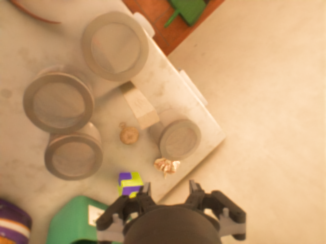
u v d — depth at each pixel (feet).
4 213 0.956
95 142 0.883
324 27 1.682
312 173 1.108
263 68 1.874
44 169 1.033
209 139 1.416
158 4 3.351
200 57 2.793
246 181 1.337
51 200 1.141
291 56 1.735
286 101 1.503
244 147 1.505
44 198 1.116
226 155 1.566
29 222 1.080
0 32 0.702
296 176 1.155
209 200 0.684
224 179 1.452
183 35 3.648
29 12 0.686
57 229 1.061
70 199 1.191
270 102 1.594
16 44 0.740
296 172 1.168
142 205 0.605
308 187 1.080
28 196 1.069
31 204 1.100
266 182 1.248
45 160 0.828
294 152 1.245
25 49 0.760
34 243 1.244
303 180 1.118
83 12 0.781
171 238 0.323
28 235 1.029
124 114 1.069
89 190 1.215
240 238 0.526
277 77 1.699
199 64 2.692
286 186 1.158
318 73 1.461
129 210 0.683
